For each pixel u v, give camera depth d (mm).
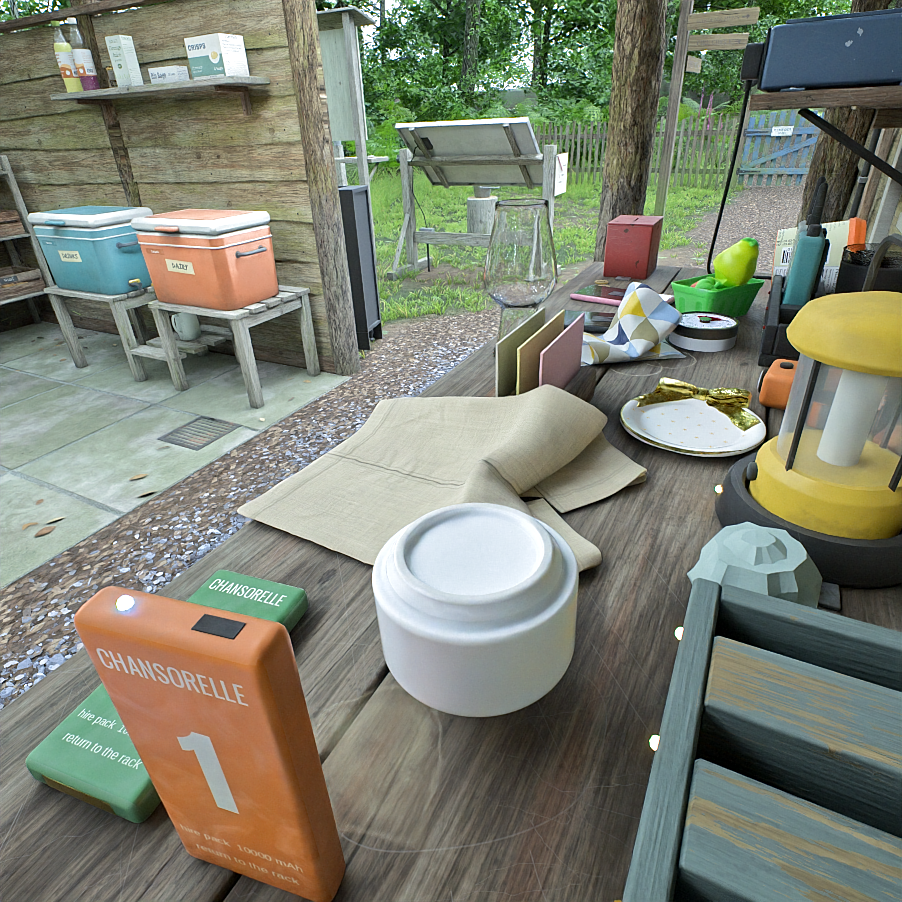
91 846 242
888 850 163
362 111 4376
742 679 214
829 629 234
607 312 877
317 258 2659
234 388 2778
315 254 2655
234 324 2381
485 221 5569
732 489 404
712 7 22127
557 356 519
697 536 404
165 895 225
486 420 511
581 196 9015
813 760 195
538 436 451
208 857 228
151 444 2306
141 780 249
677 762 188
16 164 3381
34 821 252
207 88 2421
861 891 155
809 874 159
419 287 4386
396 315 3759
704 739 214
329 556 401
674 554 389
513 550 270
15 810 257
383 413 569
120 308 2727
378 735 281
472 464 482
